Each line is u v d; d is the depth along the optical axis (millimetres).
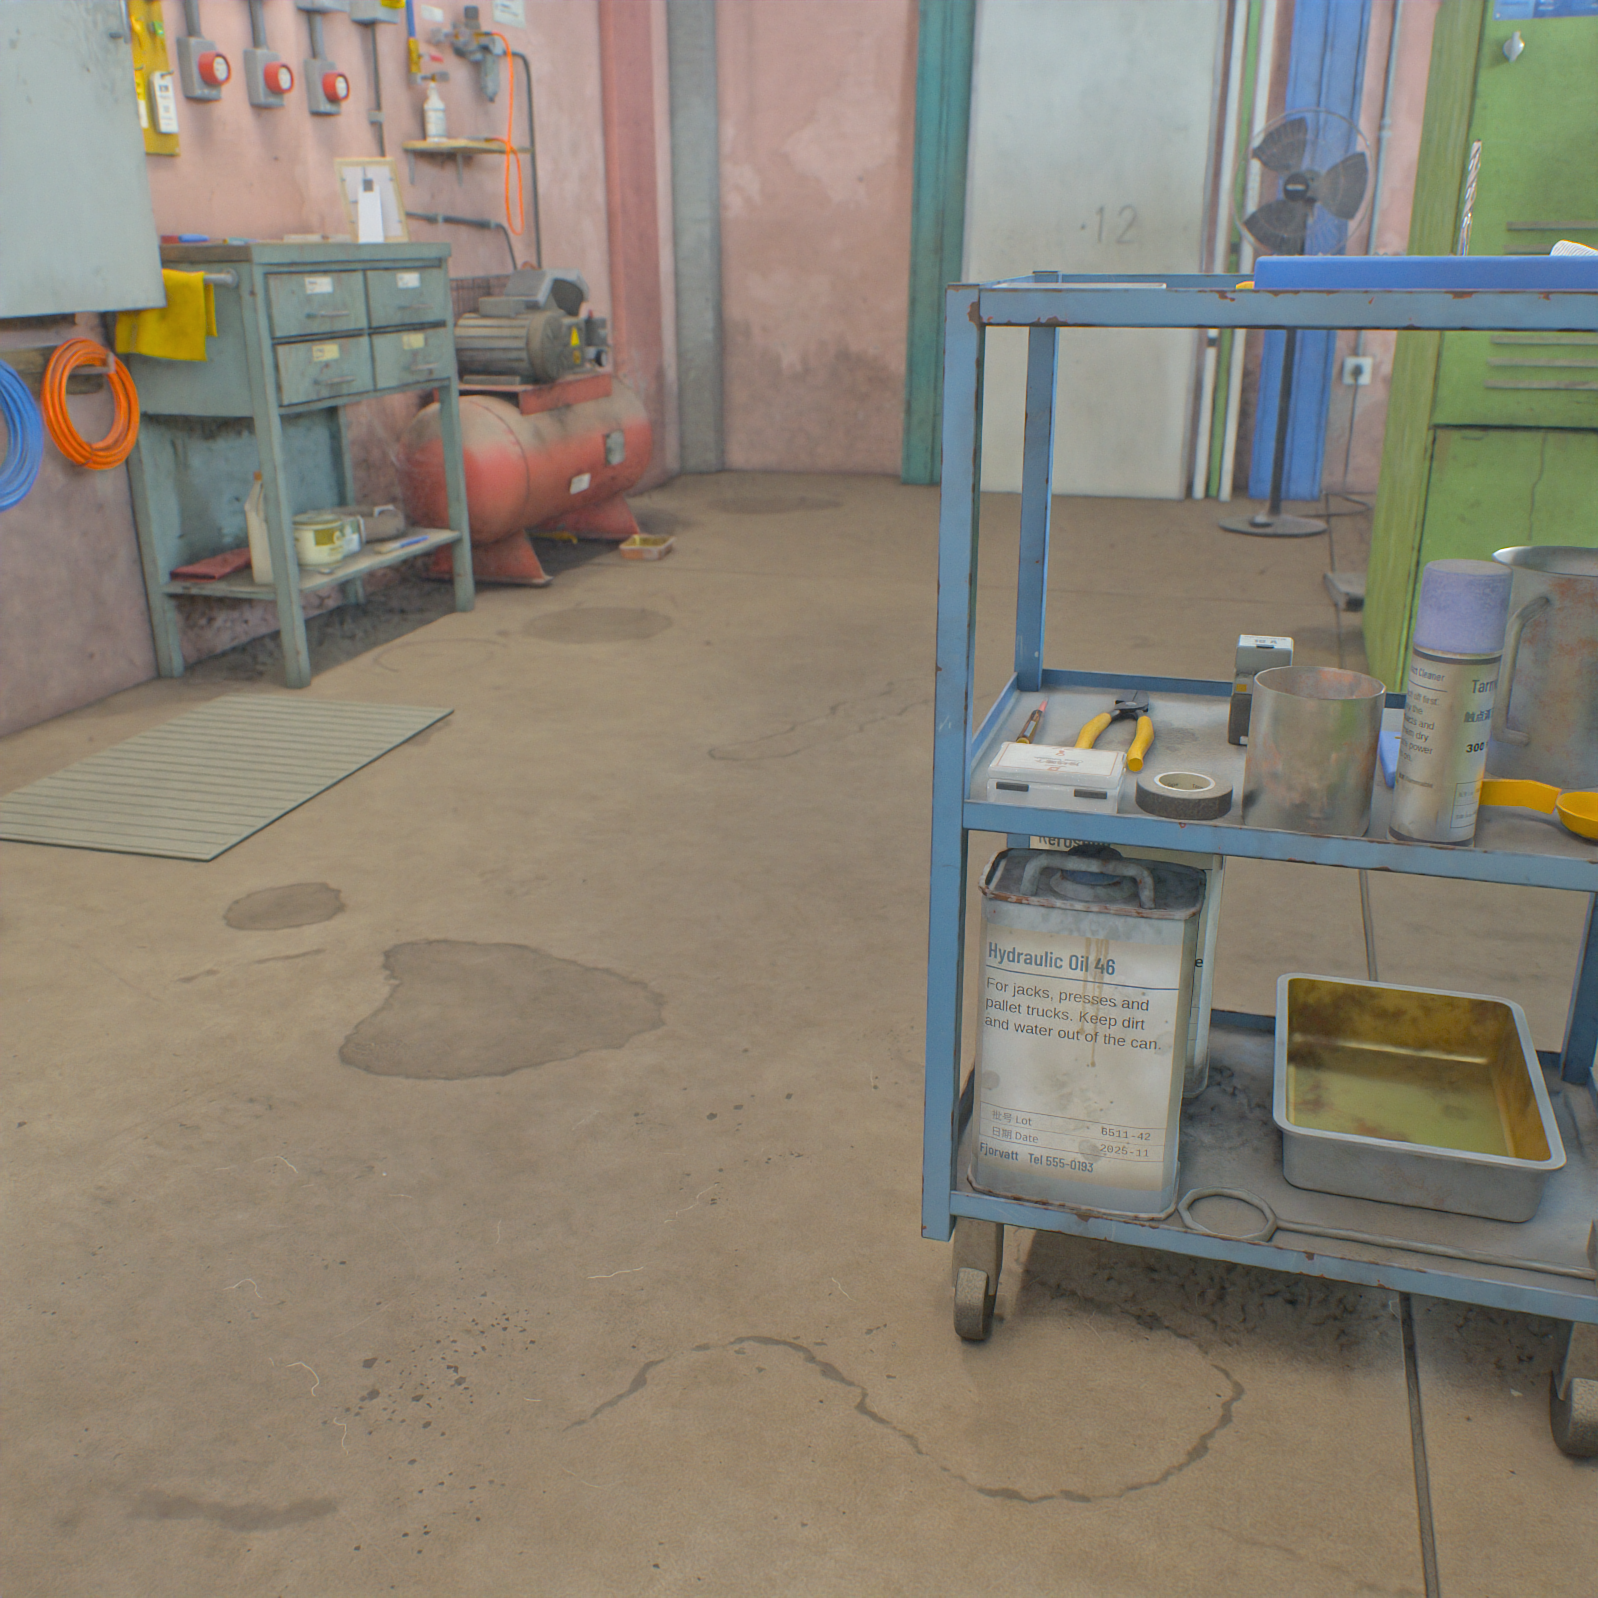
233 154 3366
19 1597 1061
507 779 2654
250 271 2911
